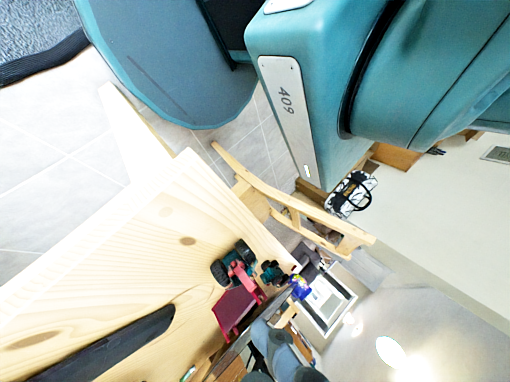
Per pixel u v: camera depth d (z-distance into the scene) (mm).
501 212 1559
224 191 165
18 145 532
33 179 590
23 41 449
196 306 286
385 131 150
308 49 104
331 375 4555
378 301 5369
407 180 1934
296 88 136
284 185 1852
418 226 1664
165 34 424
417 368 2575
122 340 172
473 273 1398
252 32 128
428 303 3370
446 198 1728
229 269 210
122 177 751
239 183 719
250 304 307
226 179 1192
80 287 123
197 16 444
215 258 233
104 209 184
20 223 635
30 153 554
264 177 1499
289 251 4074
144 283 166
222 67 546
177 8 414
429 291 3619
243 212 212
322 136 172
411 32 111
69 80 521
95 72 542
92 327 154
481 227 1537
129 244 129
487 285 1348
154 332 200
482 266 1407
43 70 488
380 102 135
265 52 130
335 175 271
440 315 2921
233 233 226
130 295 162
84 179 671
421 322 3151
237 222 216
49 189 627
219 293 326
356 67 133
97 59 531
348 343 5015
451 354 2330
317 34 96
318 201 1875
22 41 449
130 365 246
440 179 1840
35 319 117
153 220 130
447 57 102
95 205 747
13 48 447
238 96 638
